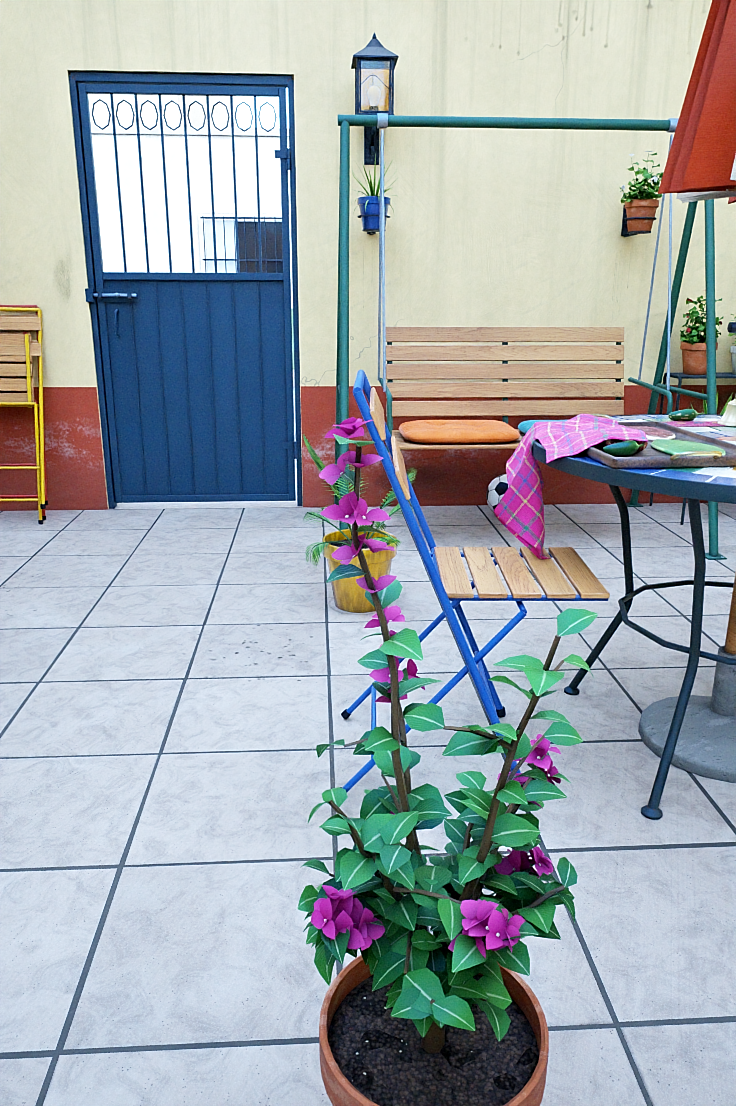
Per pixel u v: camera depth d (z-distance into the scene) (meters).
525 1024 0.976
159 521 4.007
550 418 4.226
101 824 1.689
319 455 4.212
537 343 4.111
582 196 3.920
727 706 1.953
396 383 3.799
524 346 3.824
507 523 1.833
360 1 3.626
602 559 3.437
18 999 1.267
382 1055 0.935
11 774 1.865
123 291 3.939
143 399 4.113
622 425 1.884
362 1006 0.998
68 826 1.683
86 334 3.971
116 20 3.592
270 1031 1.212
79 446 4.126
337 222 3.889
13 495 3.999
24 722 2.096
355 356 4.077
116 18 3.590
